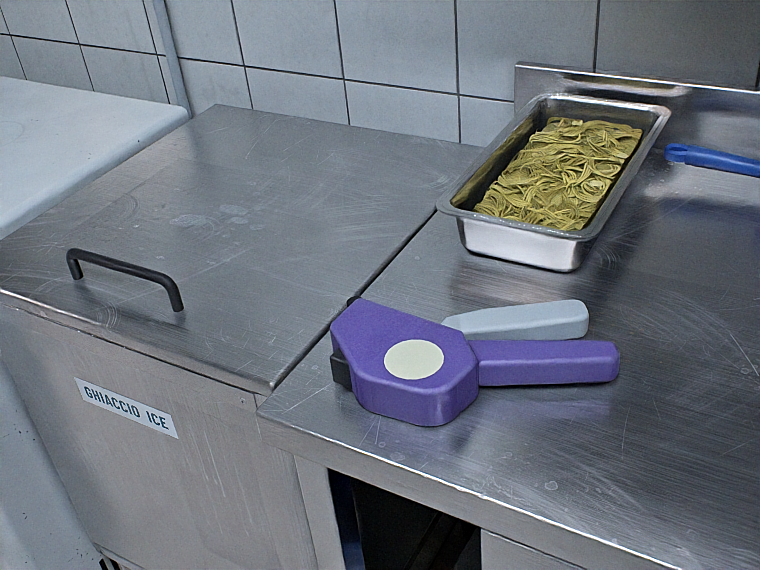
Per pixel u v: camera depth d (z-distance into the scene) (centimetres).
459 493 64.1
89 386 100.5
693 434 66.1
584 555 60.6
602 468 64.2
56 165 121.7
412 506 120.2
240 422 87.0
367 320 75.0
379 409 70.5
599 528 59.7
